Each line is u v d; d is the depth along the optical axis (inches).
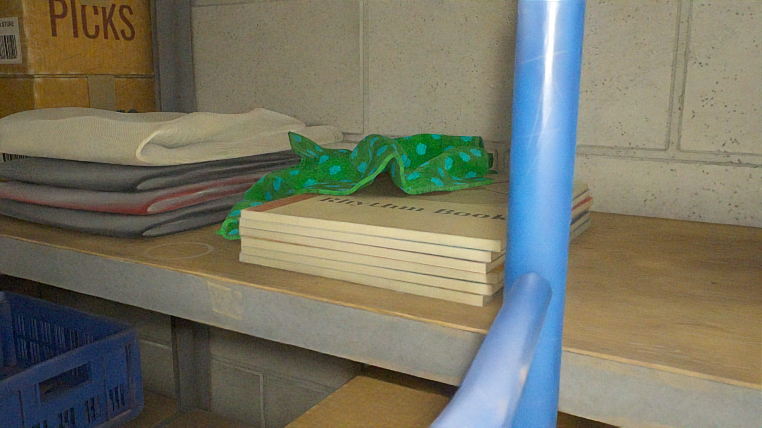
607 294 19.65
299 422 24.75
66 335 50.03
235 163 29.92
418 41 35.10
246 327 20.92
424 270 19.50
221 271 21.91
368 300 19.11
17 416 39.13
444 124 35.18
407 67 35.68
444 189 25.66
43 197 28.42
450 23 34.04
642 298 19.30
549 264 10.12
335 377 41.90
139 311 50.37
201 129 27.27
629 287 20.30
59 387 50.56
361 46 36.94
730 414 14.20
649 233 27.24
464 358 17.20
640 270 22.07
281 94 40.17
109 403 44.78
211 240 26.01
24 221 29.35
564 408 16.06
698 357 15.27
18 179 28.38
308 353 42.67
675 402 14.73
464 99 34.37
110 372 44.59
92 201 27.06
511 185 10.26
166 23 42.71
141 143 24.77
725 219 29.24
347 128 38.24
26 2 35.97
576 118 9.86
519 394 6.92
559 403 16.11
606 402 15.52
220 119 28.12
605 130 31.14
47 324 51.05
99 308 52.77
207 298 21.57
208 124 27.56
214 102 42.96
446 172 27.33
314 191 25.20
